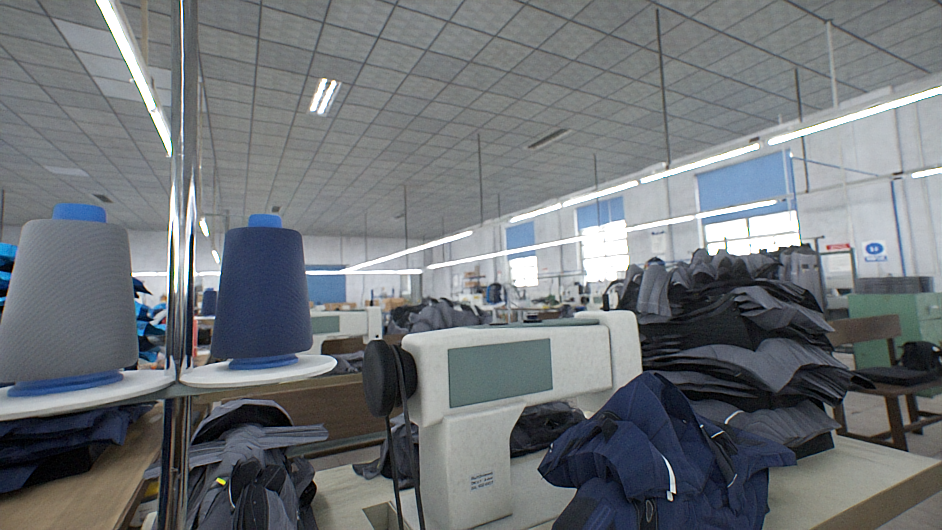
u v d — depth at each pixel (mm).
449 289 19972
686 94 6582
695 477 469
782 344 782
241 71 5436
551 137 8201
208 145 7908
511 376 626
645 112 7193
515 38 4956
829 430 748
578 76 5895
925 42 5585
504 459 596
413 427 786
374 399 552
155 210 13076
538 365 651
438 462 581
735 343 811
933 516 2000
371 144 8192
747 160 8624
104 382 260
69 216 262
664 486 440
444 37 4883
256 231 298
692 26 4877
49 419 842
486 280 17277
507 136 8061
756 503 516
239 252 295
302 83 5787
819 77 6274
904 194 6577
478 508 569
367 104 6493
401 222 16856
